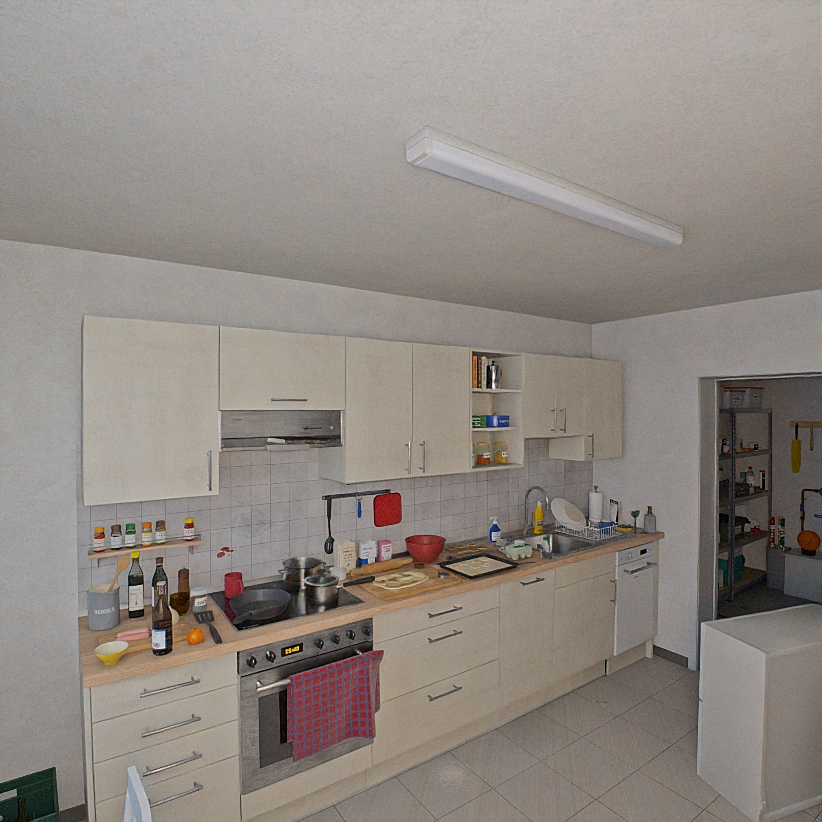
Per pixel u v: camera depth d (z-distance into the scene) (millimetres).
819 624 2380
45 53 950
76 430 2164
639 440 3822
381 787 2391
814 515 4927
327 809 2250
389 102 1139
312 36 928
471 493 3417
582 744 2698
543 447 3820
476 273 2607
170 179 1514
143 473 2020
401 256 2315
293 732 2013
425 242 2119
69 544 2147
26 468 2062
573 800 2296
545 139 1297
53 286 2115
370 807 2264
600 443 3694
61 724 2118
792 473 5090
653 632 3657
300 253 2264
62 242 2068
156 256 2285
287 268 2505
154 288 2339
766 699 2112
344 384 2528
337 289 2870
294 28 906
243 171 1470
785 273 2550
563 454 3734
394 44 951
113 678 1702
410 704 2446
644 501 3786
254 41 938
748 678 2183
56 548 2120
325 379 2470
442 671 2557
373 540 2990
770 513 5213
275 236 2036
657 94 1098
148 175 1484
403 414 2725
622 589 3410
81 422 2078
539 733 2801
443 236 2045
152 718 1805
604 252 2244
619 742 2709
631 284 2820
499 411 3398
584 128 1242
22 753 2037
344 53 975
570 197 1539
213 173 1480
